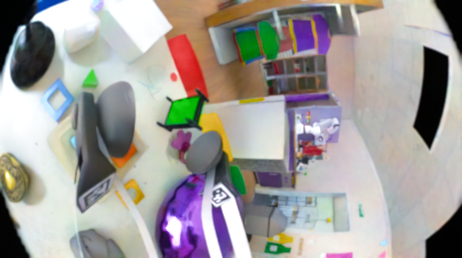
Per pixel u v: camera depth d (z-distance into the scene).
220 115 1.108
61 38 0.093
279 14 1.544
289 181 2.692
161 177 0.363
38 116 0.083
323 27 1.343
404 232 0.675
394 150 1.525
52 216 0.078
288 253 1.708
